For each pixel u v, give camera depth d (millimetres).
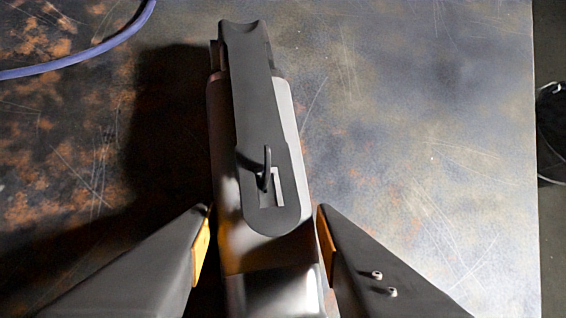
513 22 274
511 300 189
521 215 209
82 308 84
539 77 1528
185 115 200
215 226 151
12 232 164
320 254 182
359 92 226
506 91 246
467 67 249
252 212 130
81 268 163
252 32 175
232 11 235
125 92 200
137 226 173
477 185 213
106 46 205
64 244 165
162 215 177
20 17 208
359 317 88
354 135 213
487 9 275
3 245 161
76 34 210
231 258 136
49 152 180
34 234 165
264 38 174
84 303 86
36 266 160
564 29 1674
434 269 189
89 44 208
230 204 143
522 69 256
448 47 253
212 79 169
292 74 223
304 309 135
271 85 160
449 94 237
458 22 265
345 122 215
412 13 261
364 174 204
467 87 241
